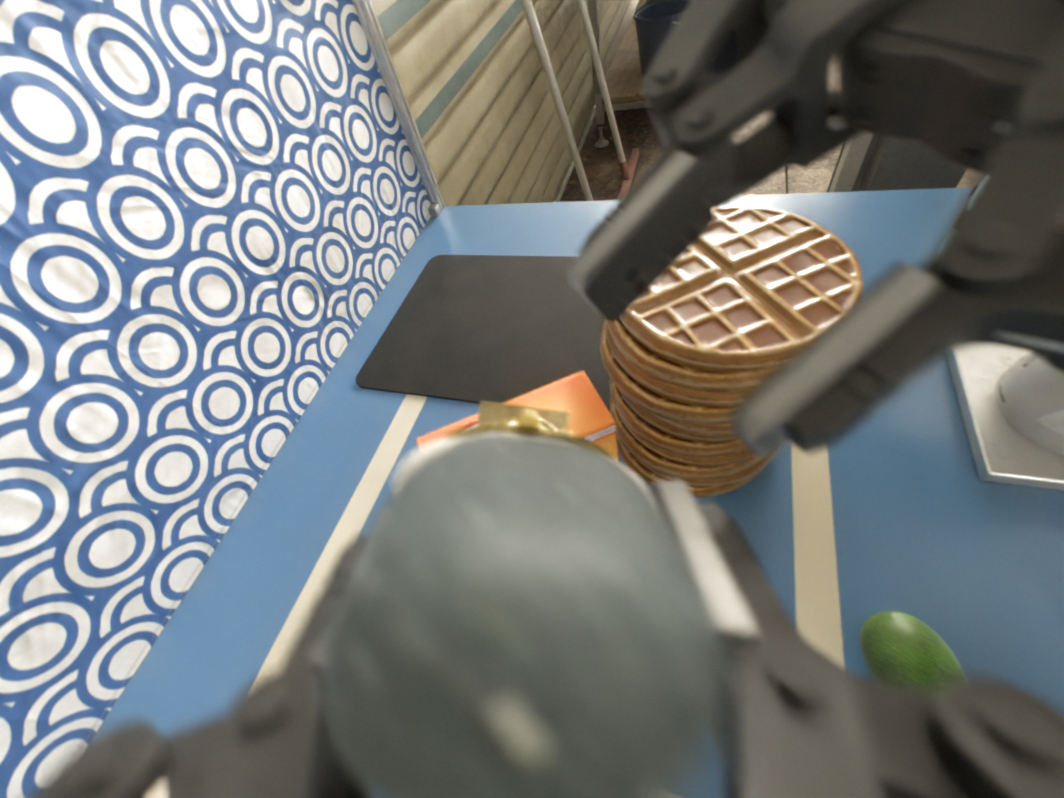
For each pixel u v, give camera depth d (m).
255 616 0.505
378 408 0.649
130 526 0.475
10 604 0.393
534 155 1.839
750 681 0.053
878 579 0.407
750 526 0.455
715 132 0.099
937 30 0.082
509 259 0.785
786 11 0.092
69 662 0.439
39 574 0.409
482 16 1.308
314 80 0.623
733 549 0.077
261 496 0.600
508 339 0.672
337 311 0.715
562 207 0.851
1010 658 0.359
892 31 0.087
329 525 0.554
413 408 0.636
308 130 0.624
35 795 0.052
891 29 0.087
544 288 0.722
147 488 0.486
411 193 0.858
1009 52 0.076
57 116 0.384
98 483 0.443
